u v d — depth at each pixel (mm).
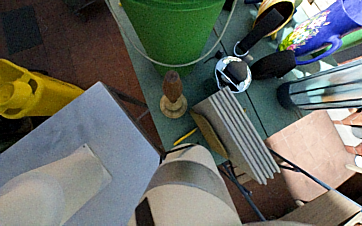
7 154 183
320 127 1071
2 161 181
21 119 739
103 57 978
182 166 59
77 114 206
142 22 90
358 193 995
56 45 956
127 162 201
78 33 994
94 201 185
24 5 990
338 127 1065
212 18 95
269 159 102
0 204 91
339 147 1055
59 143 195
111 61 979
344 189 988
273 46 269
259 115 235
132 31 241
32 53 924
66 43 968
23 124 717
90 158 184
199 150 98
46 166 136
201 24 93
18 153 185
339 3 149
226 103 105
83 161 169
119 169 198
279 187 936
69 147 195
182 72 198
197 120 192
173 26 87
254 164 98
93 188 166
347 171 1021
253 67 220
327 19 163
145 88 223
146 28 96
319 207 285
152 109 217
